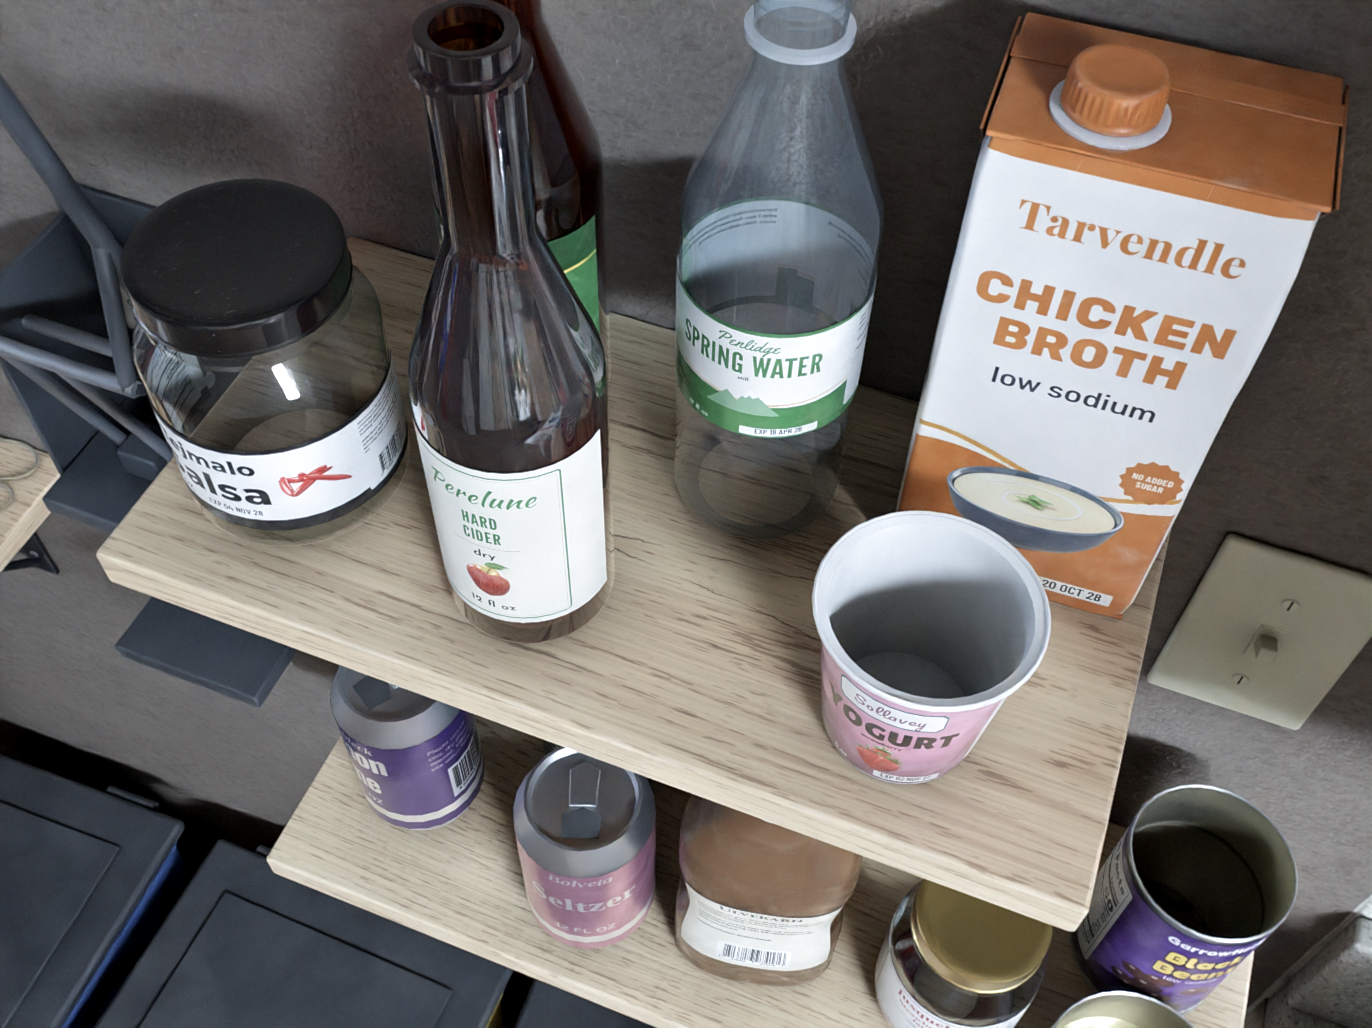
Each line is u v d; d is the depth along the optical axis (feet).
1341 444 1.633
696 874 1.982
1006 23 1.385
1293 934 2.537
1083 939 2.258
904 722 1.345
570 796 2.048
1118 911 2.100
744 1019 2.240
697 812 1.951
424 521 1.695
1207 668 2.014
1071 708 1.556
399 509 1.705
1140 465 1.416
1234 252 1.184
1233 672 1.999
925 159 1.544
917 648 1.573
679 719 1.536
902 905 2.193
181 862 4.331
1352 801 2.160
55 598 3.565
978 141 1.501
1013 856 1.447
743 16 1.491
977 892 1.468
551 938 2.314
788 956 2.141
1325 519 1.732
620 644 1.594
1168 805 2.146
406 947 3.960
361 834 2.419
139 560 1.650
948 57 1.437
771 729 1.531
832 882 1.929
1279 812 2.257
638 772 1.554
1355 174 1.369
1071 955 2.316
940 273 1.661
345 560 1.657
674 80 1.589
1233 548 1.806
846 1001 2.261
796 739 1.524
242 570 1.645
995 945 1.970
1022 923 1.990
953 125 1.497
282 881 4.071
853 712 1.391
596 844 2.009
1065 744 1.528
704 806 1.938
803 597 1.639
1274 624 1.888
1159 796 2.099
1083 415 1.389
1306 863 2.342
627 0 1.530
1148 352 1.298
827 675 1.410
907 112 1.506
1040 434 1.429
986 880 1.439
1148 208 1.179
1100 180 1.174
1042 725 1.542
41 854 4.091
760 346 1.404
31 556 3.373
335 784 2.475
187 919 3.995
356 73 1.766
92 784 4.783
